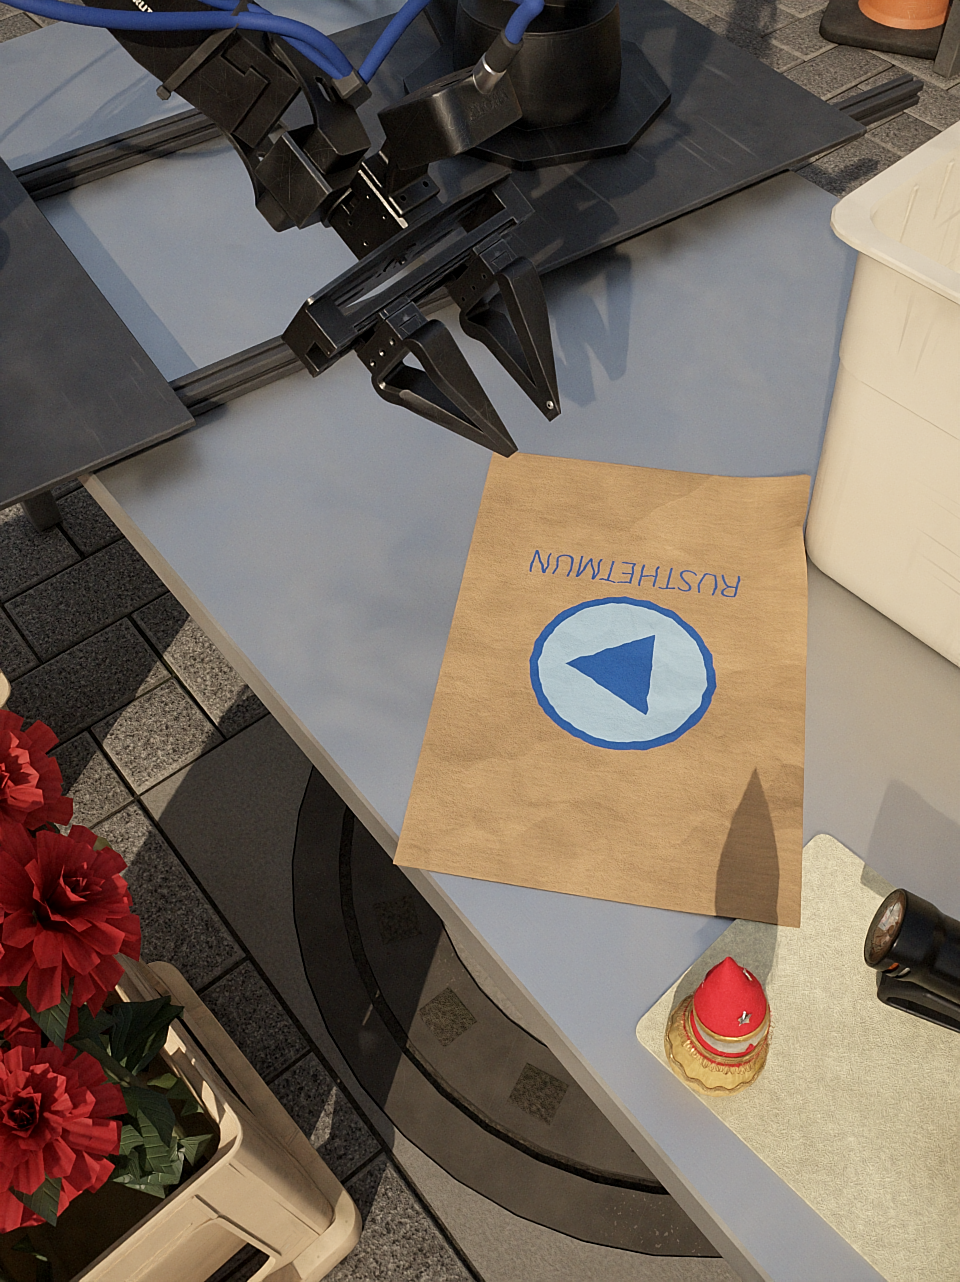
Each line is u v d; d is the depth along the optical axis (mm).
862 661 639
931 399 524
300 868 1136
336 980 1069
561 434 746
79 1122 494
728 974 440
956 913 552
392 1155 984
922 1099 500
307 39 513
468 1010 1051
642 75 936
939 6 2017
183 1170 723
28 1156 472
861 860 567
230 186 916
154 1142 575
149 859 1144
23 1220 501
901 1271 462
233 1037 1040
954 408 517
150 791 1190
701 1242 936
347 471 730
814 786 594
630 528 697
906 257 482
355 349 565
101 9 471
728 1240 478
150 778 1197
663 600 664
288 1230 830
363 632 656
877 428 563
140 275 851
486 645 648
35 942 512
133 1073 652
